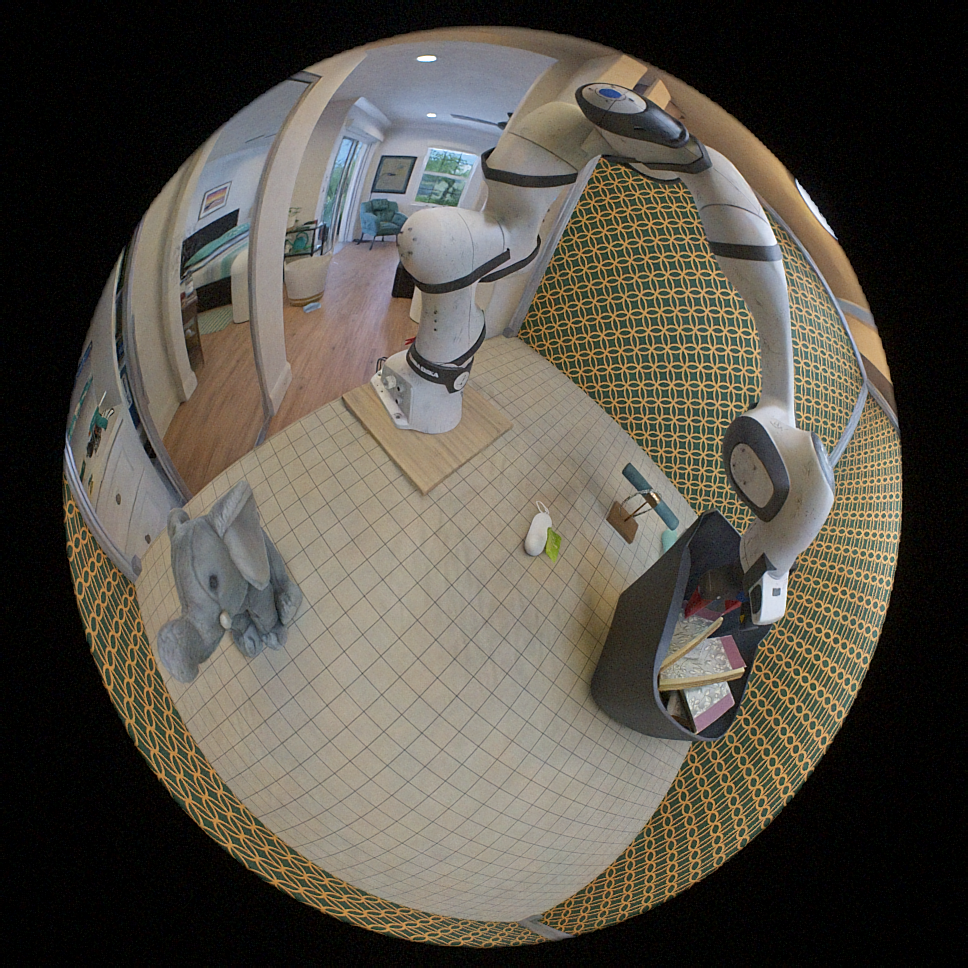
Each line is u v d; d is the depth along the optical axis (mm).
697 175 72
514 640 416
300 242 1831
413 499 490
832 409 215
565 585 497
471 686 357
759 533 200
